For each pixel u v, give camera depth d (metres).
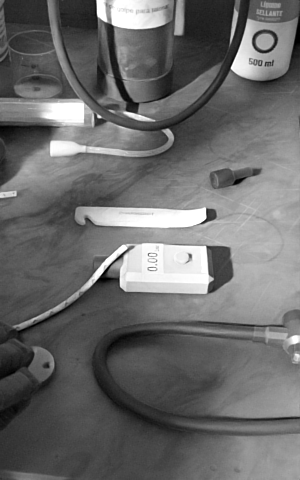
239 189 0.648
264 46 0.764
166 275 0.534
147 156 0.683
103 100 0.756
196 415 0.466
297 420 0.454
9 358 0.393
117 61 0.721
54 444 0.447
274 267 0.573
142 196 0.636
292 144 0.705
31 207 0.620
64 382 0.483
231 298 0.546
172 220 0.606
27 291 0.545
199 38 0.871
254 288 0.555
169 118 0.705
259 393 0.481
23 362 0.409
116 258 0.543
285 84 0.794
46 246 0.584
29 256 0.574
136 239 0.593
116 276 0.547
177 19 0.885
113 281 0.556
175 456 0.444
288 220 0.618
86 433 0.454
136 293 0.547
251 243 0.594
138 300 0.542
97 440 0.450
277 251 0.588
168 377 0.489
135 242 0.590
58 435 0.452
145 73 0.727
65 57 0.648
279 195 0.644
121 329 0.506
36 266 0.566
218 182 0.637
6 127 0.712
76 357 0.499
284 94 0.777
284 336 0.497
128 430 0.456
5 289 0.546
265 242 0.595
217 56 0.838
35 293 0.544
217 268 0.570
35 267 0.565
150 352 0.504
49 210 0.618
